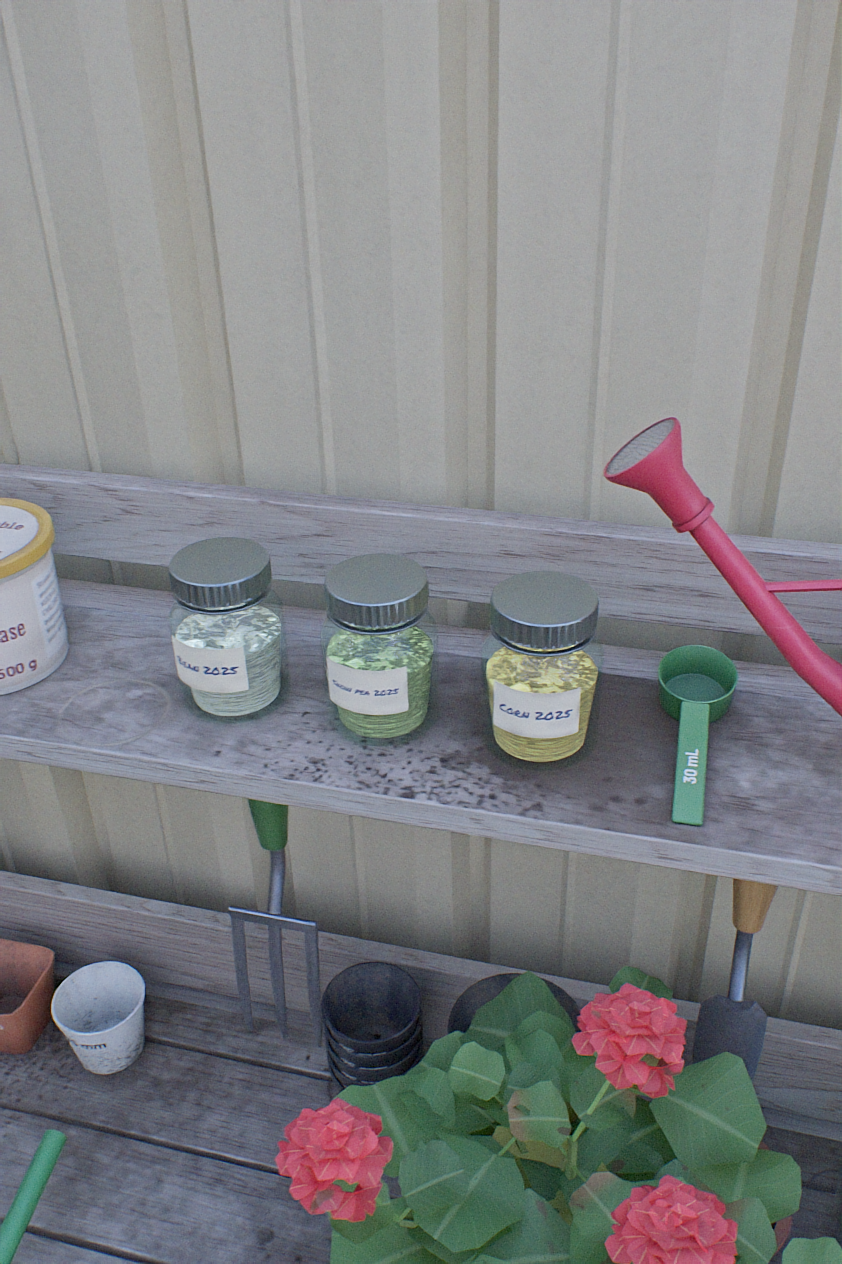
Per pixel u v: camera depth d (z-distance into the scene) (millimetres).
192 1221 867
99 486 770
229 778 657
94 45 692
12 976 1032
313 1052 990
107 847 1146
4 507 740
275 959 911
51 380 849
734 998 811
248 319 784
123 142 720
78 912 1031
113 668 744
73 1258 846
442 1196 599
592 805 621
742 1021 808
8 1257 785
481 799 627
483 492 822
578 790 631
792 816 610
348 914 1082
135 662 749
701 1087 668
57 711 707
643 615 714
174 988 1052
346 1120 566
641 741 666
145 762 669
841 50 616
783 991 982
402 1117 672
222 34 688
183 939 1012
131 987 994
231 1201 879
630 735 671
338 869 1053
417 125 668
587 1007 598
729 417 713
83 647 766
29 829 1117
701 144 637
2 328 840
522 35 647
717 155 635
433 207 691
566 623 597
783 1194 635
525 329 737
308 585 889
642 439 569
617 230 685
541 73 654
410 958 956
